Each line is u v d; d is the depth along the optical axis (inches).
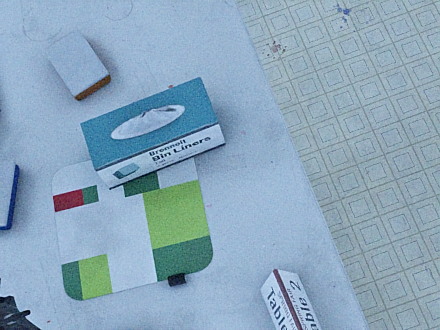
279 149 50.19
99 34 55.56
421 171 78.87
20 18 57.07
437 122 80.66
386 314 73.95
